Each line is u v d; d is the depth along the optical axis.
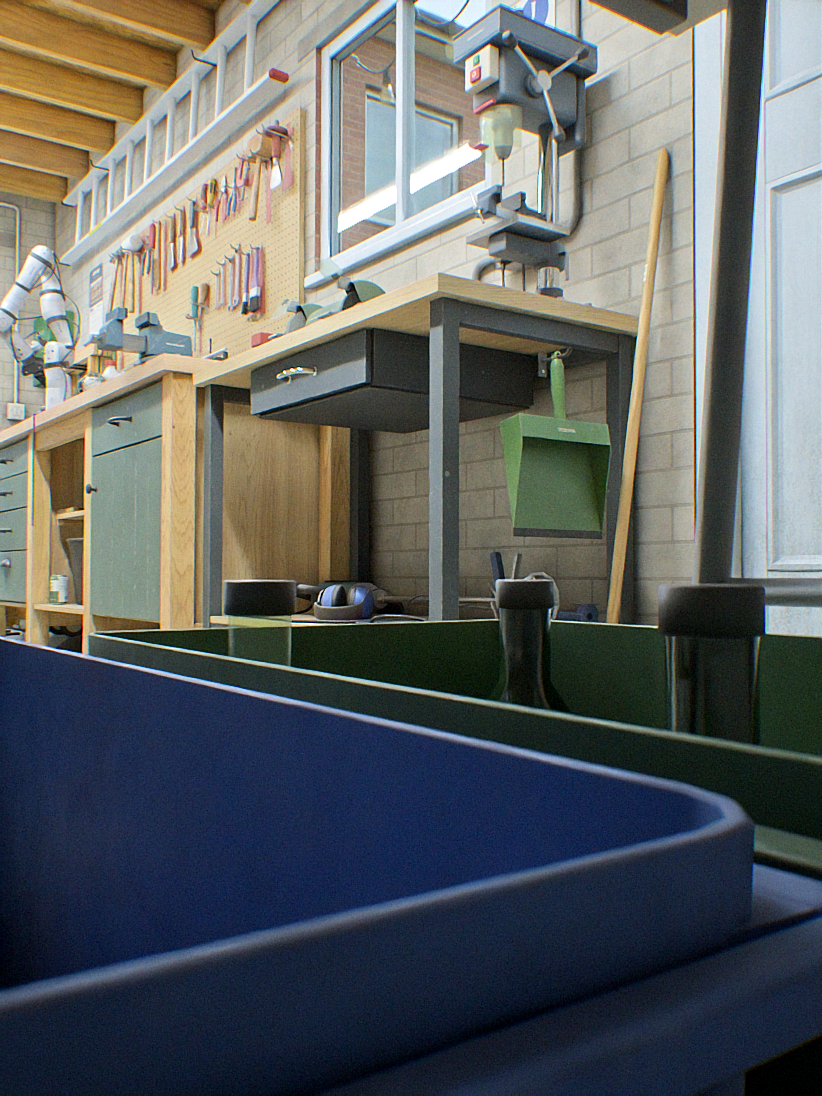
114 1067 0.071
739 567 1.930
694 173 1.995
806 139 1.838
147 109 4.537
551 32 2.062
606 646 0.584
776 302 1.888
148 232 4.430
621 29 2.156
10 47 4.209
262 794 0.233
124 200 4.485
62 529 3.952
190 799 0.266
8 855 0.413
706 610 0.298
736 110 0.565
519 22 2.010
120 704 0.313
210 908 0.253
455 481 1.803
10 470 4.117
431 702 0.241
